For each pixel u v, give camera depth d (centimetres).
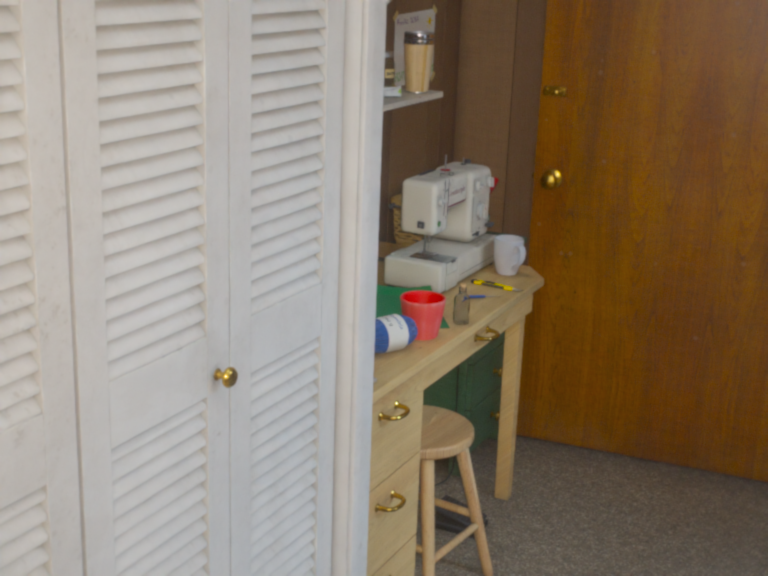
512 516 345.6
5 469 143.1
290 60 186.9
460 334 277.7
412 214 306.1
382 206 359.0
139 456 168.5
